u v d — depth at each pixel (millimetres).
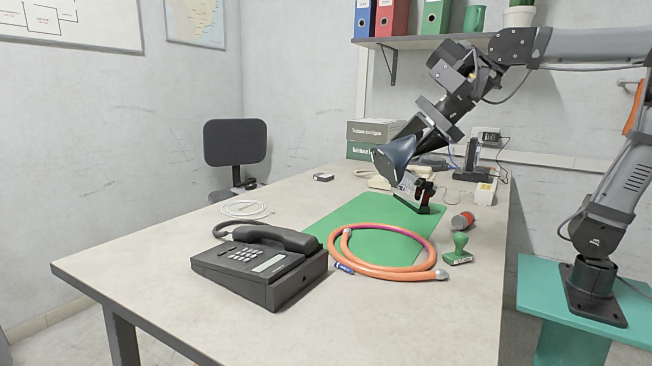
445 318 498
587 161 1390
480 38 1253
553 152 1458
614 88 1309
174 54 1773
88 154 1489
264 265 528
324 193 1073
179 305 505
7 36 1184
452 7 1525
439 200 1045
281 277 508
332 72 1900
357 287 568
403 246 721
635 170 515
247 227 662
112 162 1587
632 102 1292
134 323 492
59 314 1489
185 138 1923
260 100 2207
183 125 1896
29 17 1230
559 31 523
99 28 1436
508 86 1486
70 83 1384
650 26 473
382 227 798
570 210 1476
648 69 481
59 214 1430
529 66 552
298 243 566
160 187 1834
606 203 542
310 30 1908
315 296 539
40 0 1249
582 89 1359
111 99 1535
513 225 1607
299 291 542
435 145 669
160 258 638
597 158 1386
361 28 1464
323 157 2062
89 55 1427
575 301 564
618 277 612
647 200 1337
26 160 1300
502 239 779
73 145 1432
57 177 1400
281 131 2178
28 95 1272
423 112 648
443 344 446
